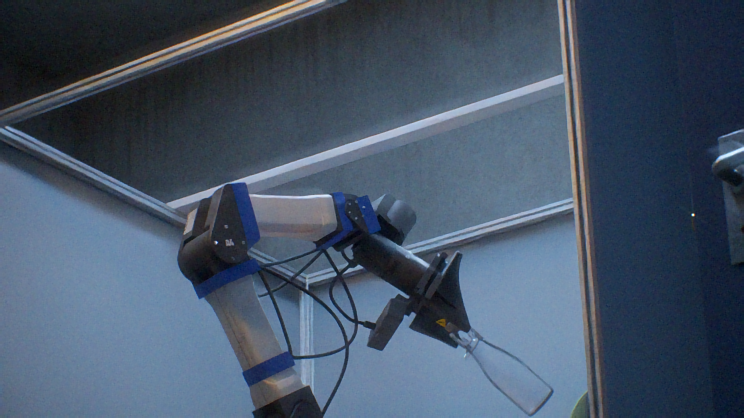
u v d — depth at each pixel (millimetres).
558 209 3753
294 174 3617
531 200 4666
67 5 5209
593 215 2646
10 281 3345
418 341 3862
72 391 3403
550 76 4747
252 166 5182
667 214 2845
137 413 3529
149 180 5372
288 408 2923
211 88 5351
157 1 5205
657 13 3003
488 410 3724
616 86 2812
